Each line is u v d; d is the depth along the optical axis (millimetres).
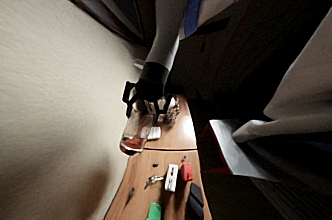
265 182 709
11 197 133
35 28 146
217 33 985
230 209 645
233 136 468
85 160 182
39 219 154
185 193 258
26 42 138
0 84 122
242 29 1018
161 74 159
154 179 298
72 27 180
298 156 948
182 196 252
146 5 656
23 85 129
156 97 187
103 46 230
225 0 140
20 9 143
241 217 632
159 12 127
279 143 1053
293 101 269
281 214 663
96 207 225
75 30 183
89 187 198
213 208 639
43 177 144
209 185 732
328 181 352
